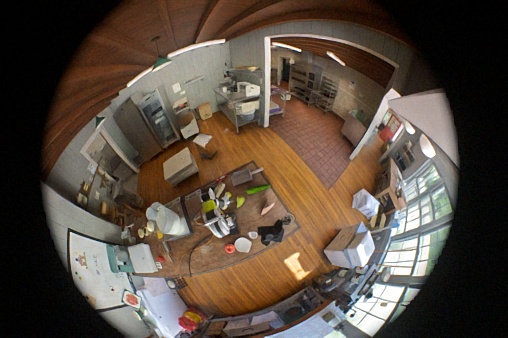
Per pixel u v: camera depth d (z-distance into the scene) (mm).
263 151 2326
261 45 1063
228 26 507
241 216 808
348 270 611
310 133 2629
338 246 861
